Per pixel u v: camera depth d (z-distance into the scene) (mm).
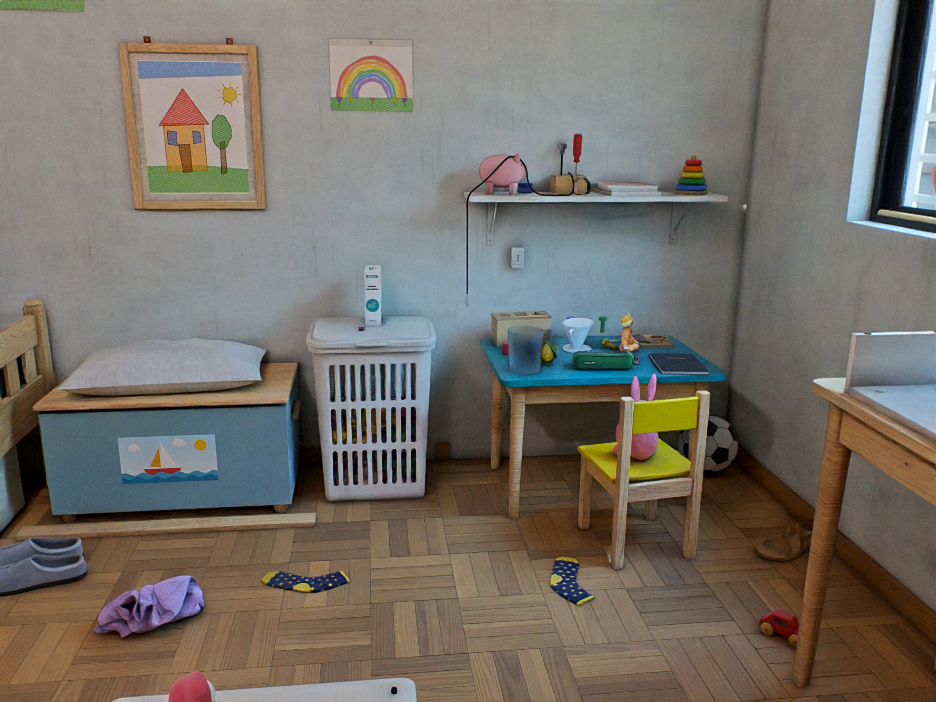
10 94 2615
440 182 2853
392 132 2789
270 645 2000
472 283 2964
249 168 2756
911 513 2125
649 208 2969
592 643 2019
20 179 2685
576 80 2817
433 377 3041
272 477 2628
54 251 2759
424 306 2965
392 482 2766
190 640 2017
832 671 1922
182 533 2546
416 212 2871
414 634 2049
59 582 2252
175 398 2540
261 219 2813
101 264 2788
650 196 2734
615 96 2848
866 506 2319
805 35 2583
